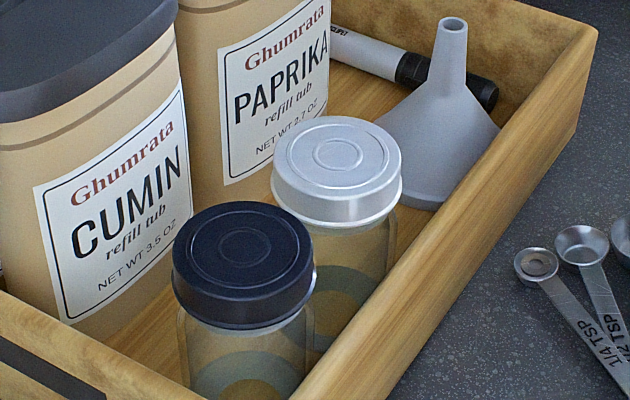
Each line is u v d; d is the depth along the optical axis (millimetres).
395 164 377
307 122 393
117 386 352
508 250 476
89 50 344
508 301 454
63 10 360
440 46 459
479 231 442
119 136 373
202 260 342
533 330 443
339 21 565
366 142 385
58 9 360
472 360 431
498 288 460
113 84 359
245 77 430
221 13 404
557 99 473
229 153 450
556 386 423
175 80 395
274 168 378
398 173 376
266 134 460
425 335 430
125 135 375
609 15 612
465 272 448
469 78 526
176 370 417
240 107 438
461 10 520
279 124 465
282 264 341
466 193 411
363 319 364
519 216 492
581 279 464
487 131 486
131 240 405
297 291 341
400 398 417
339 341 357
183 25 408
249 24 416
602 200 501
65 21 355
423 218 481
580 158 522
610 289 446
